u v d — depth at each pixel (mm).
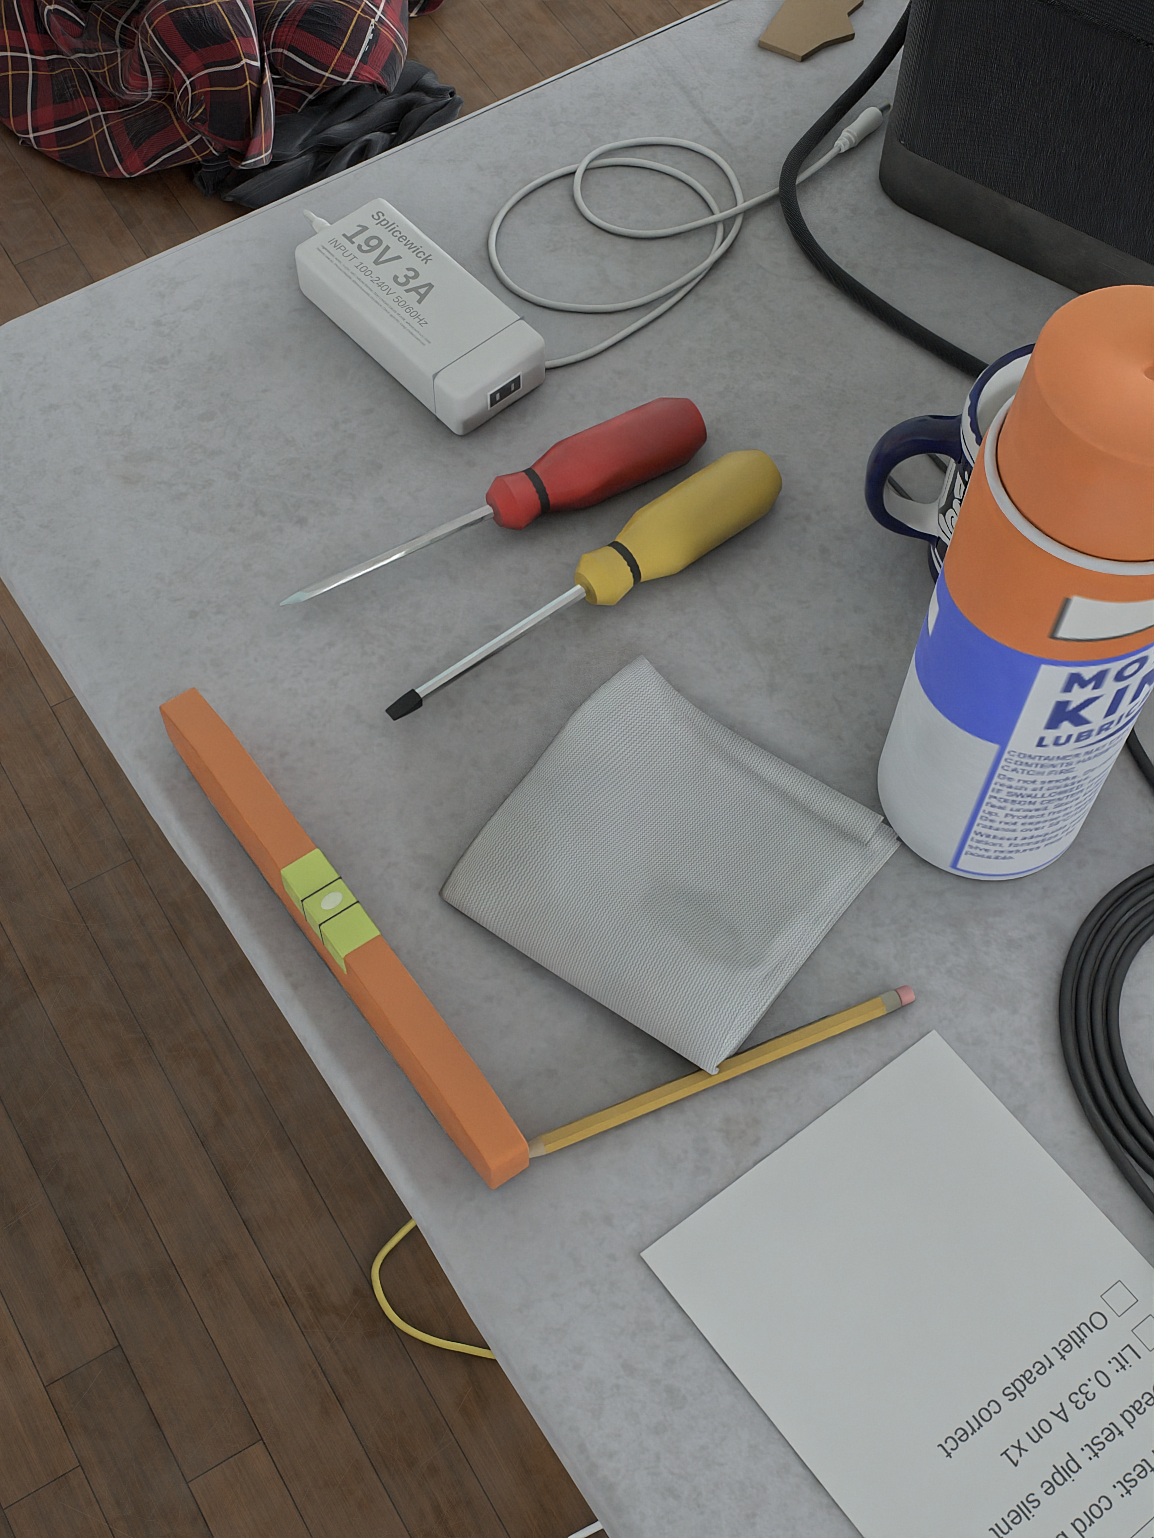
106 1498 1374
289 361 916
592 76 1012
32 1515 1368
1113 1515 668
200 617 845
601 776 789
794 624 847
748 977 736
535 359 890
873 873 787
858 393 910
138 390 907
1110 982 763
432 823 797
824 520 874
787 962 763
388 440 894
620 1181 725
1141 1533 665
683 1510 668
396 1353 1425
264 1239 1465
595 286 941
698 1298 703
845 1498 670
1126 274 914
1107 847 795
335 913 732
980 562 647
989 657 671
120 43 2036
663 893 766
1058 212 912
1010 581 637
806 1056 749
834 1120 737
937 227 962
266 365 915
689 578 858
